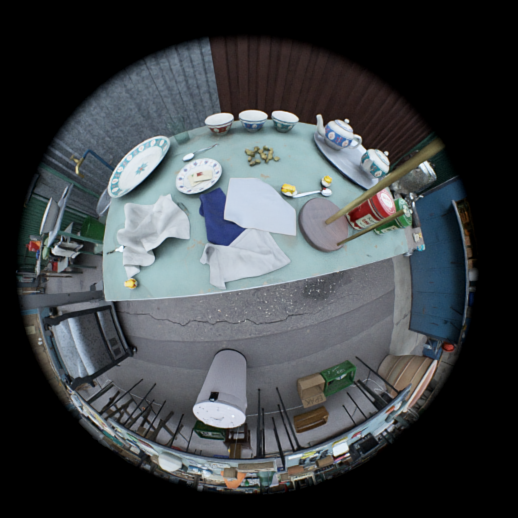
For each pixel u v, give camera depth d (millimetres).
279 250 276
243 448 532
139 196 298
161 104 300
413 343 861
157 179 302
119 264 280
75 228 890
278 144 309
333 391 754
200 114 475
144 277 276
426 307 644
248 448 531
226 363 756
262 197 284
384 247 277
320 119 223
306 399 737
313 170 299
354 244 279
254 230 272
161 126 456
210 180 288
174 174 302
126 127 322
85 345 404
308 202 263
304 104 413
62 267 572
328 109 407
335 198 290
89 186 548
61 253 396
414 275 907
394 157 594
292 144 310
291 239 280
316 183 294
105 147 357
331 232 257
